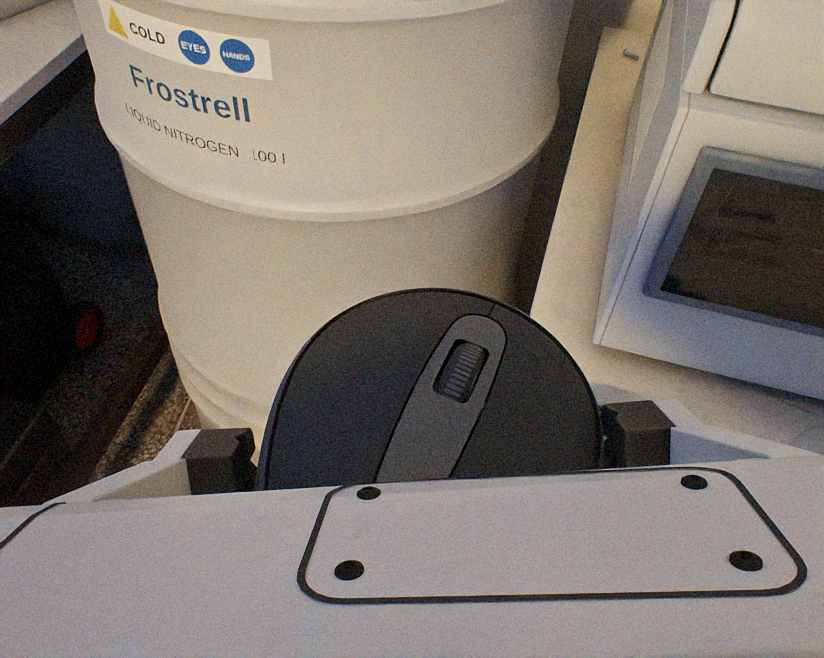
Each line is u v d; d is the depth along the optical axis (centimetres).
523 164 76.6
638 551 7.6
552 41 69.7
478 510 8.6
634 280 53.0
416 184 69.1
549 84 75.3
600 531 8.0
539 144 78.0
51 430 115.1
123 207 162.8
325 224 70.0
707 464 9.6
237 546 8.2
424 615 6.8
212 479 13.1
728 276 49.3
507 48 63.7
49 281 136.5
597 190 75.6
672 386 58.1
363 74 59.0
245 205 68.4
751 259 47.8
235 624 6.9
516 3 60.4
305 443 13.1
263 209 68.3
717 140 43.4
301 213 68.2
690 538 7.8
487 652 6.3
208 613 7.1
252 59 57.8
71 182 159.2
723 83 42.7
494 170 73.4
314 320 80.9
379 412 13.3
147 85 64.1
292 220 68.9
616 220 65.4
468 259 81.9
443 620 6.7
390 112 62.2
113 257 171.1
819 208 43.8
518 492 9.0
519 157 75.5
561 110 116.9
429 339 14.4
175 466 12.7
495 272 89.5
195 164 68.1
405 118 63.2
